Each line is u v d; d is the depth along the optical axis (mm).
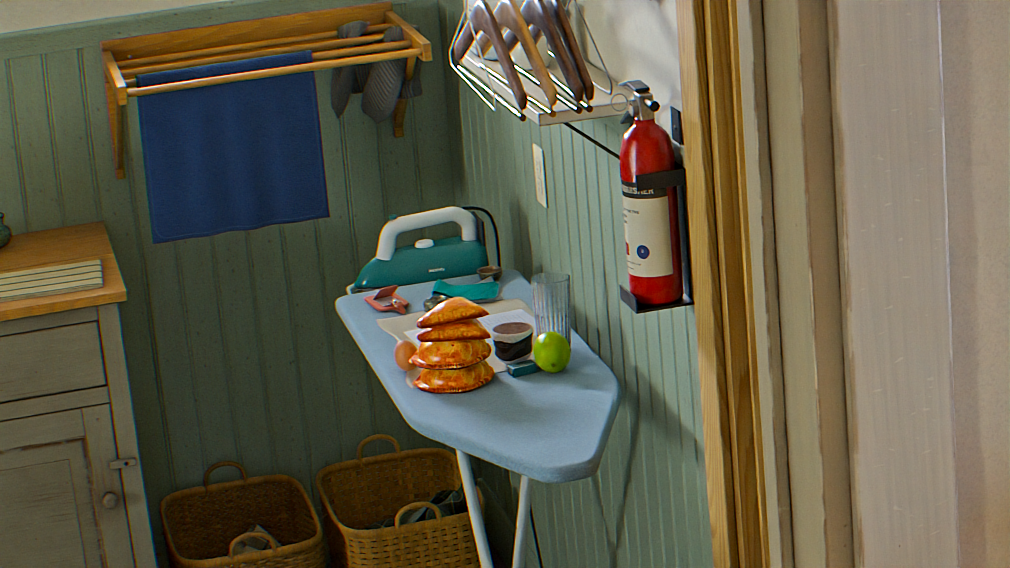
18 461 4788
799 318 2000
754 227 2034
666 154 3808
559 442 3941
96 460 4853
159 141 4962
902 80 1926
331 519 5353
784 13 1920
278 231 5470
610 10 4118
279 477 5532
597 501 4747
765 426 2091
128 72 5010
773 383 2060
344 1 5385
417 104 5526
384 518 5680
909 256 1971
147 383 5435
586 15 4274
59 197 5239
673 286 3870
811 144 1929
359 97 5465
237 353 5506
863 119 1921
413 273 4828
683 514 4168
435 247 4847
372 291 4764
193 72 4958
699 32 3627
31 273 4889
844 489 2025
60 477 4831
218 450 5549
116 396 4836
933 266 1982
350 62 4994
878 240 1956
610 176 4274
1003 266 2031
